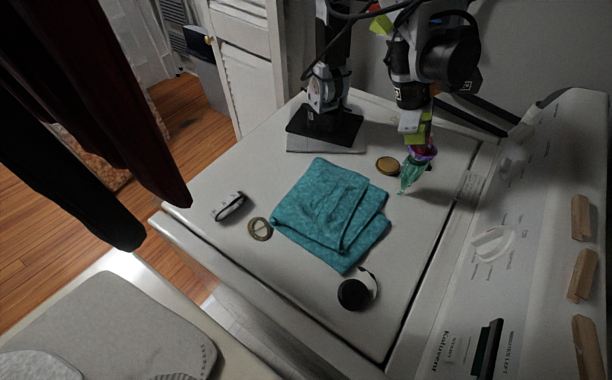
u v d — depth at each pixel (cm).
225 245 52.4
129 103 17.5
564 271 31.9
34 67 21.6
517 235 39.9
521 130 60.7
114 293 44.9
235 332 125.4
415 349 41.5
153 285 47.7
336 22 50.9
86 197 18.4
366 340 42.2
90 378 37.9
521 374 26.3
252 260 50.5
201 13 206.7
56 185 16.4
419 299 46.1
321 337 42.6
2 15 18.6
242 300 51.1
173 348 40.3
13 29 19.2
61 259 148.1
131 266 49.9
